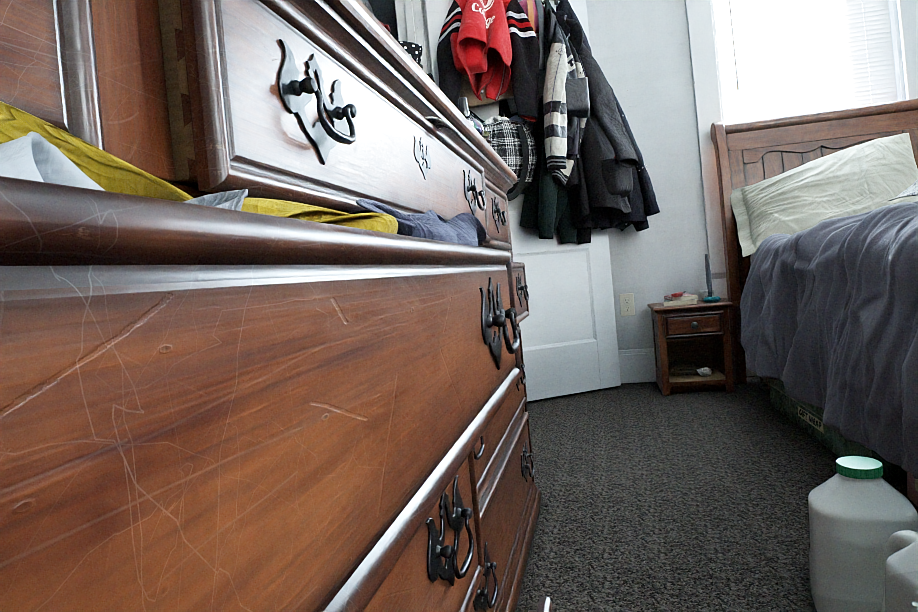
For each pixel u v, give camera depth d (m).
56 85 0.216
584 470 1.723
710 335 2.476
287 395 0.160
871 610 0.859
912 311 1.102
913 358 0.988
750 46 2.694
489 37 2.312
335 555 0.178
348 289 0.205
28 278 0.089
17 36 0.201
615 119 2.470
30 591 0.083
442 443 0.304
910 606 0.676
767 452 1.703
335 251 0.192
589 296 2.761
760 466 1.599
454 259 0.358
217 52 0.283
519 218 2.642
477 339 0.412
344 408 0.194
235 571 0.131
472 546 0.521
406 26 2.560
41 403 0.088
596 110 2.457
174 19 0.289
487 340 0.437
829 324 1.479
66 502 0.091
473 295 0.411
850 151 2.390
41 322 0.090
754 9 2.677
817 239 1.674
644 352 2.880
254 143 0.316
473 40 2.286
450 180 0.763
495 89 2.392
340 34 0.488
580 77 2.488
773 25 2.663
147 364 0.111
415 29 2.562
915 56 2.492
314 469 0.171
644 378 2.882
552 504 1.496
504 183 1.392
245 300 0.144
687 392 2.571
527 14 2.516
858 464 0.898
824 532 0.889
